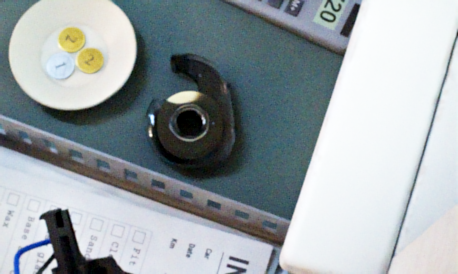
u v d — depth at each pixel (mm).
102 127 939
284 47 964
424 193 564
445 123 574
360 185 564
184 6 971
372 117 574
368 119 573
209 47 961
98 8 950
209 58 959
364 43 584
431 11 591
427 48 585
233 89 952
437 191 565
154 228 902
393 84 579
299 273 569
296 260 553
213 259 897
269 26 969
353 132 571
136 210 905
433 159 569
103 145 935
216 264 896
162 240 899
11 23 961
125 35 942
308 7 956
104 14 950
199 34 964
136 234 900
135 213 905
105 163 931
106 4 946
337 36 948
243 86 953
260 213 859
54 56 947
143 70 954
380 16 589
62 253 760
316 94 954
